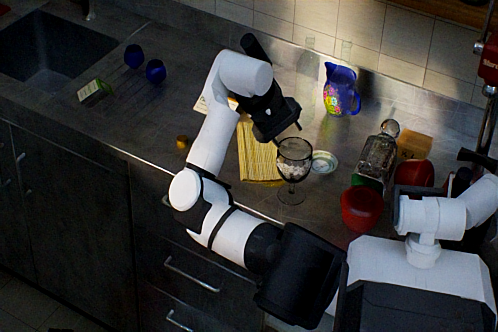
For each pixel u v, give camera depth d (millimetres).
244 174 2098
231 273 2209
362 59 2371
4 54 2696
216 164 1565
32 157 2457
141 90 2405
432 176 2025
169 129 2259
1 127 2468
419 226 1299
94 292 2658
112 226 2409
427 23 2198
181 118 2302
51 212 2555
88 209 2433
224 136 1569
